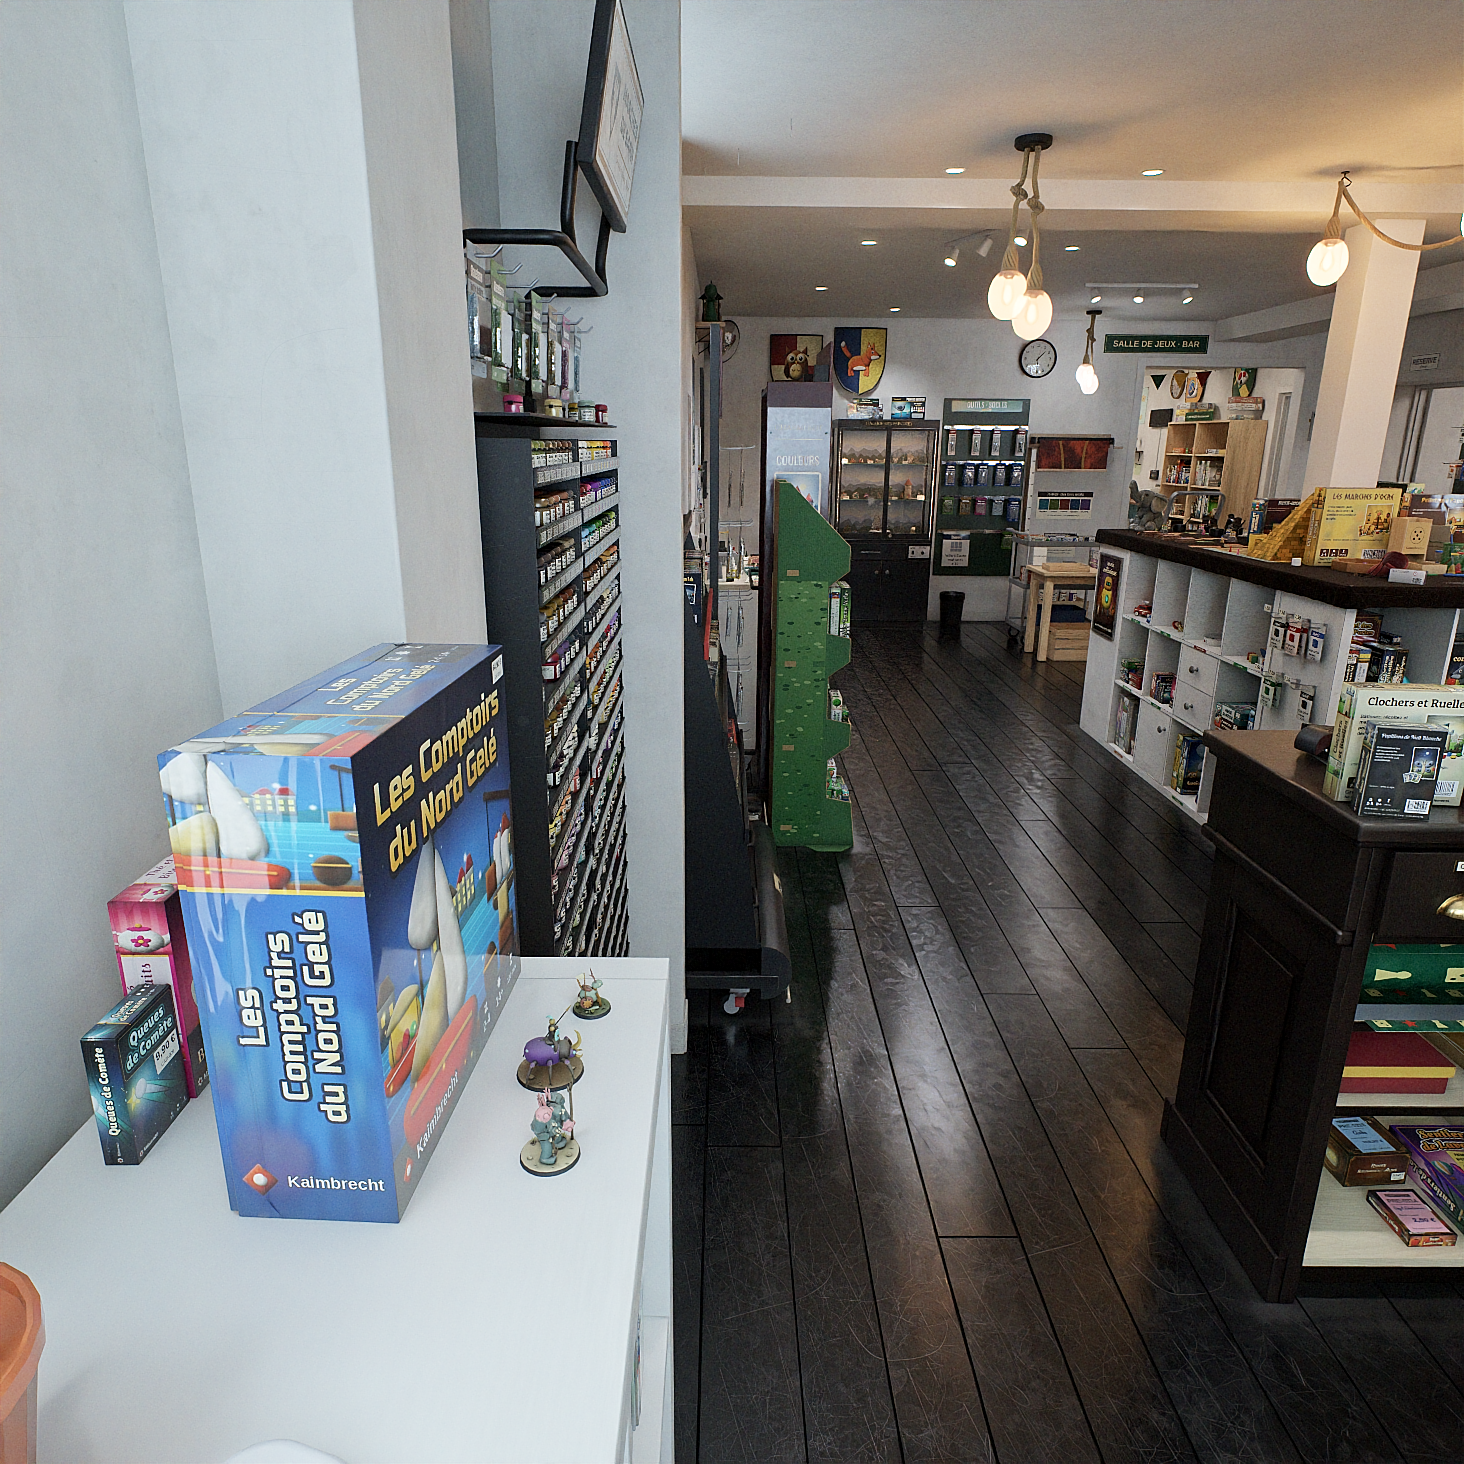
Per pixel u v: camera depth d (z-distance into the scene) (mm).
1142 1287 1931
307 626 918
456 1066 694
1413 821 1602
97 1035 614
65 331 712
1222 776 2078
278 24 782
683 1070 2586
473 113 1859
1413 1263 1870
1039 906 3523
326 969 544
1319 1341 1818
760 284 6742
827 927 3358
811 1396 1705
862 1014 2846
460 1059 703
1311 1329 1843
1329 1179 2066
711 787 2611
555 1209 604
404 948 590
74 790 725
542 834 1354
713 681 2569
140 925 663
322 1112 571
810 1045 2699
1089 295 7110
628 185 1967
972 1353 1789
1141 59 2573
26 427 673
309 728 557
